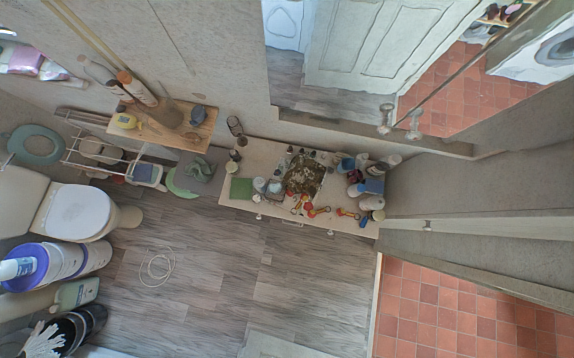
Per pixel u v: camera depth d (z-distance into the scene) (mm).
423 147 558
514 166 466
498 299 1628
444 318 1604
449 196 634
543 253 636
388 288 1654
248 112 835
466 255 889
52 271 1271
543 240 643
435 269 1090
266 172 999
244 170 1002
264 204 965
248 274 1689
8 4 542
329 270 1689
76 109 1283
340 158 937
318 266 1696
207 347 1579
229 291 1663
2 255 1384
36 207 1364
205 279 1685
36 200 1354
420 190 777
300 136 952
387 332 1587
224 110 864
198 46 541
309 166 1000
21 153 1342
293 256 1715
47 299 1447
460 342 1567
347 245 1729
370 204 836
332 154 1015
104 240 1743
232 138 1181
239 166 1007
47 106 1355
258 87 658
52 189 1418
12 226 1257
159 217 1798
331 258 1709
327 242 1737
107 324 1622
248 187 974
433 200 698
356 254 1713
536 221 438
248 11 418
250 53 526
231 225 1776
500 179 491
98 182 1873
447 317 1605
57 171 1604
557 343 1559
